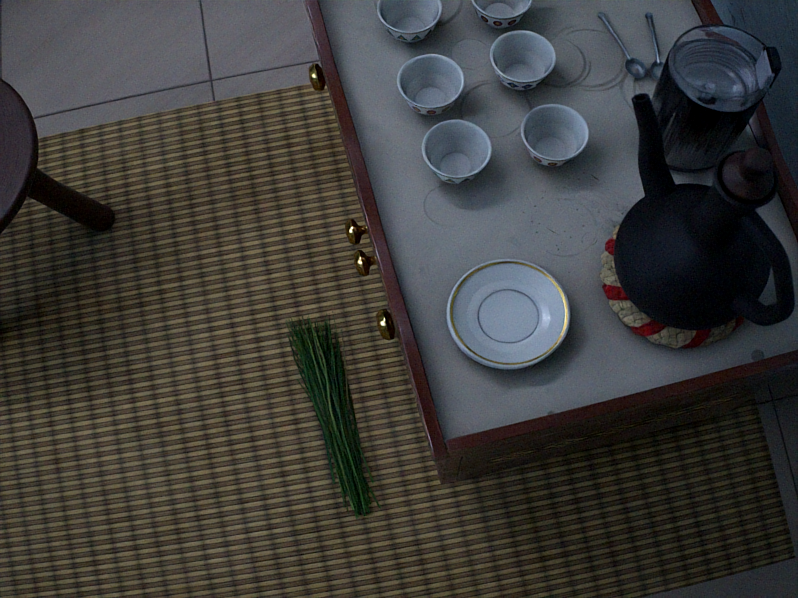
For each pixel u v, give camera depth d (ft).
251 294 4.953
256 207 5.087
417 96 3.630
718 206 2.734
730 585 4.524
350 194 5.103
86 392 4.812
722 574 4.533
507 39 3.574
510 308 3.350
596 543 4.582
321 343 4.875
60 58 5.393
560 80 3.665
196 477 4.689
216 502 4.654
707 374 3.240
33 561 4.565
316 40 3.638
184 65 5.359
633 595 4.513
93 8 5.489
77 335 4.898
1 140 4.035
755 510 4.612
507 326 3.330
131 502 4.653
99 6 5.492
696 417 4.382
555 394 3.321
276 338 4.886
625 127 3.607
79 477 4.688
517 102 3.638
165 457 4.718
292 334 4.891
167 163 5.167
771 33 4.416
